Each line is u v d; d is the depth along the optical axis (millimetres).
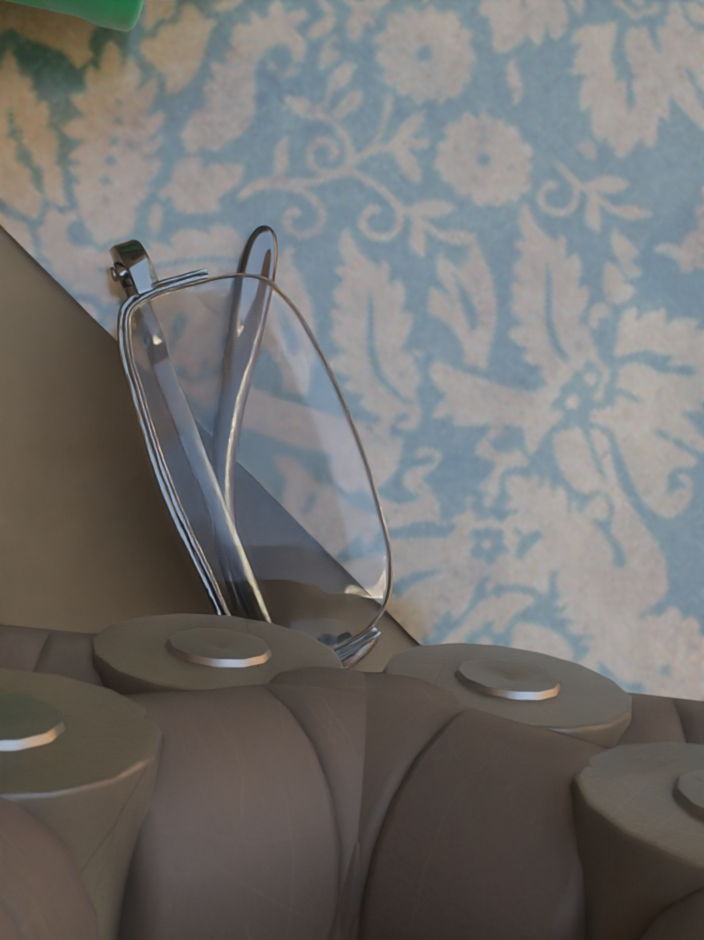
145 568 187
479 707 102
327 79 191
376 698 99
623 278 199
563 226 197
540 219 197
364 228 192
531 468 196
